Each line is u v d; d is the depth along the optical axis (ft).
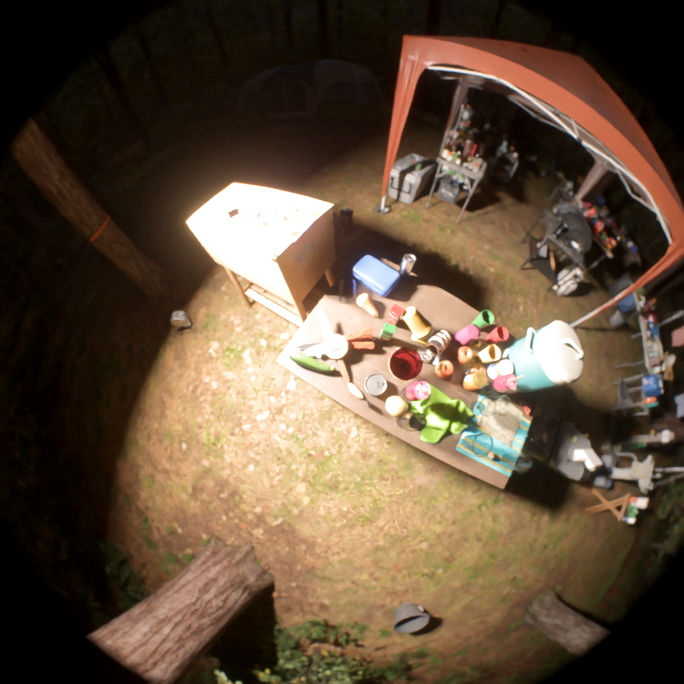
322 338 2.981
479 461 2.379
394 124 4.036
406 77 2.398
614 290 6.092
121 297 6.798
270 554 3.926
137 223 8.953
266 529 4.222
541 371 1.973
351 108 11.758
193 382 5.548
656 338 2.840
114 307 6.639
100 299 6.913
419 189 7.585
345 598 3.361
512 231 7.771
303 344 2.889
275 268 2.719
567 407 5.048
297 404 5.399
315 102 11.764
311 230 2.750
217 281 6.709
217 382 5.560
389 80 15.349
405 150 10.319
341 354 2.759
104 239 3.210
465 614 2.603
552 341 1.799
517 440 2.431
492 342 2.827
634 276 8.257
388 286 2.967
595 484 3.667
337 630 2.504
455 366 2.833
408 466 4.844
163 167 12.897
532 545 3.426
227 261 3.648
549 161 13.589
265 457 4.933
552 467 3.382
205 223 2.805
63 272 8.852
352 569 3.801
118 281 7.192
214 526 4.114
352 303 3.152
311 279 3.634
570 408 5.030
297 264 2.970
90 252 8.330
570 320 6.035
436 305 3.143
